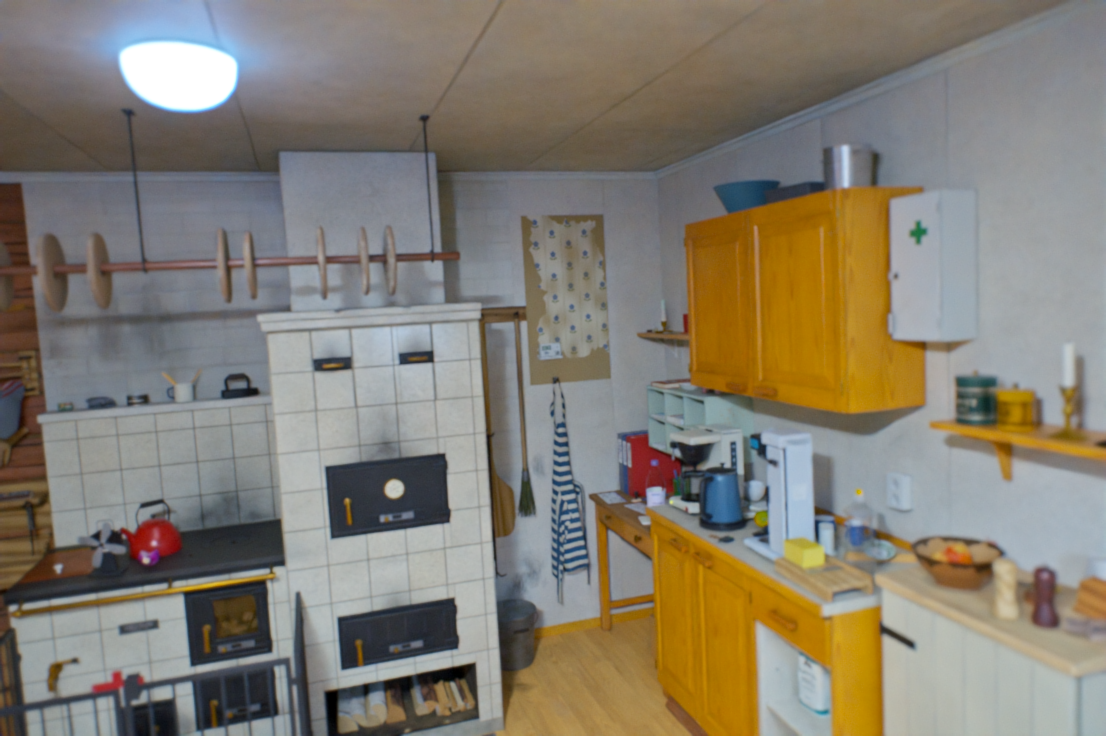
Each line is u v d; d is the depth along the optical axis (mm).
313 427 2958
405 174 3279
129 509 3381
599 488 4210
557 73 2277
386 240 2672
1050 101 1995
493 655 3240
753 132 3232
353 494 2998
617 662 3827
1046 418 2076
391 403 3044
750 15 1886
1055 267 2018
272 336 2892
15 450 3366
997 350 2207
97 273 2389
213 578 2980
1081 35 1904
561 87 2429
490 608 3222
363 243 2600
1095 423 1947
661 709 3371
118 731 2257
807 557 2361
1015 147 2102
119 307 3451
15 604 2768
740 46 2117
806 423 3091
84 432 3308
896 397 2437
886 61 2335
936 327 2228
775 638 2587
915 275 2289
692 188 3832
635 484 4051
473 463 3159
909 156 2466
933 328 2239
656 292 4236
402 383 3050
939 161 2353
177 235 3500
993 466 2251
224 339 3589
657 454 4079
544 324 4059
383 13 1745
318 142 3024
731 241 2926
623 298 4179
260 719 3067
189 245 3518
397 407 3050
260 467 3534
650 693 3512
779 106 2837
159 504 3175
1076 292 1968
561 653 3958
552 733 3230
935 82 2344
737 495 2931
